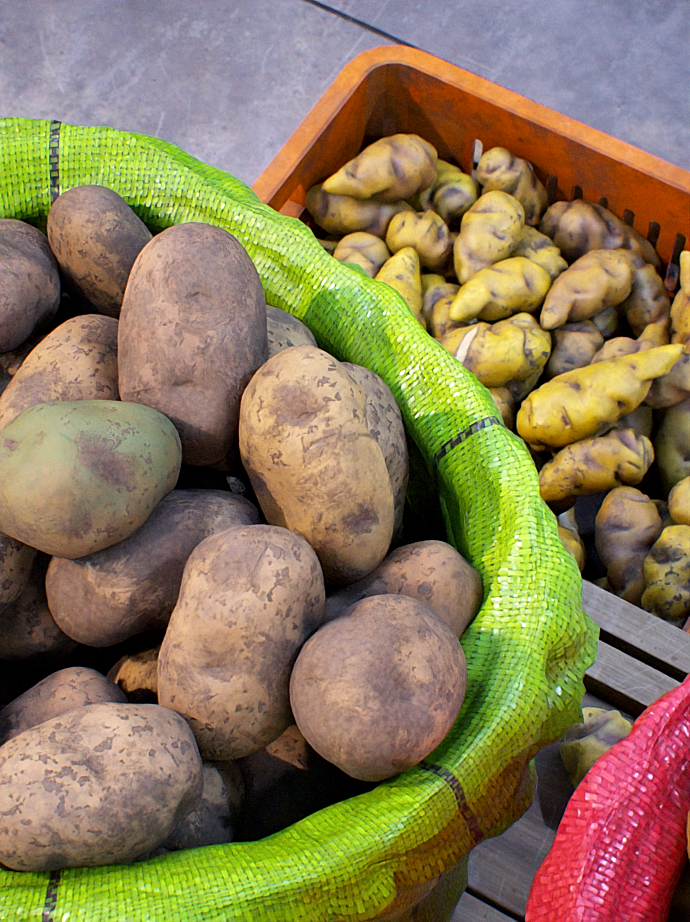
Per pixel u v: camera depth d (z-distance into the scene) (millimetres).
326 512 840
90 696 826
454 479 890
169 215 963
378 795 812
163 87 1981
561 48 2014
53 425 817
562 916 749
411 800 804
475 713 829
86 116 1962
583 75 1998
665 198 1502
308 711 801
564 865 751
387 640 802
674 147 1957
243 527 818
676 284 1566
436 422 897
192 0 2035
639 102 1983
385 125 1594
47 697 826
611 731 1140
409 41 2014
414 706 801
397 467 901
